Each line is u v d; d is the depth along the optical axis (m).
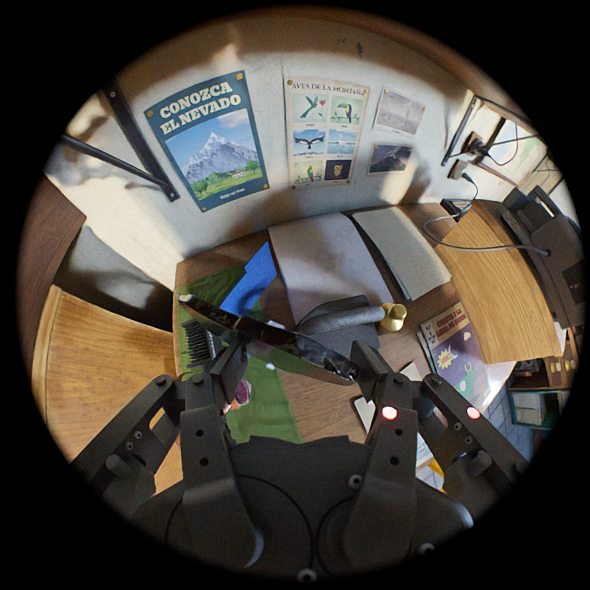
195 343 0.242
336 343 0.240
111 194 0.139
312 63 0.092
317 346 0.070
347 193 0.370
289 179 0.291
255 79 0.103
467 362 0.226
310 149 0.239
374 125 0.202
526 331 0.121
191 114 0.116
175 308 0.314
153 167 0.152
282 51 0.070
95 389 0.100
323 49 0.070
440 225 0.406
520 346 0.132
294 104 0.153
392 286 0.317
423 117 0.173
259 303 0.311
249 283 0.257
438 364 0.235
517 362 0.607
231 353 0.079
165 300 0.494
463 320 0.266
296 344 0.069
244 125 0.166
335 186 0.342
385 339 0.273
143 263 0.313
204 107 0.115
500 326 0.185
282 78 0.110
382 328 0.239
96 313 0.145
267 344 0.071
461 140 0.209
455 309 0.279
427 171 0.328
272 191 0.309
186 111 0.108
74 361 0.080
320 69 0.102
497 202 0.194
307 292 0.316
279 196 0.327
